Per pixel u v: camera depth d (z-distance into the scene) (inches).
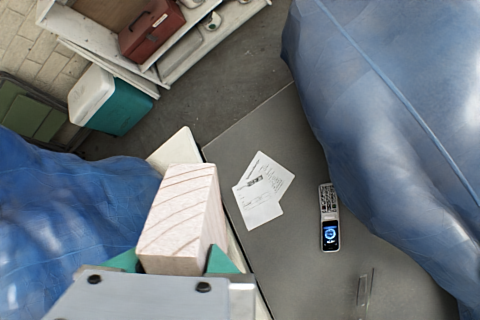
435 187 10.02
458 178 9.04
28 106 62.33
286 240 20.76
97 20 57.95
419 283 15.95
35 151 17.73
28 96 62.17
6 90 57.68
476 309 10.03
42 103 64.13
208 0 56.91
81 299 3.98
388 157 10.79
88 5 53.91
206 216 7.43
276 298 20.29
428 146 9.75
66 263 14.32
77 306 3.81
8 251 12.08
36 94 61.44
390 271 16.98
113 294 4.21
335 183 14.05
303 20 12.96
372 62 10.69
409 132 10.16
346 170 12.68
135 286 4.48
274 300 20.34
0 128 13.90
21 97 59.44
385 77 10.36
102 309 3.82
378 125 10.65
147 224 6.86
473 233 9.47
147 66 62.64
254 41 61.56
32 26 51.60
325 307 18.51
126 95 66.12
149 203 22.13
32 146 18.66
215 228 8.56
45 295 12.26
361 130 10.97
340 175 13.36
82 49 51.35
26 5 47.17
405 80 9.94
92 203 18.76
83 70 68.05
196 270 6.30
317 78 11.99
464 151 8.82
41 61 59.74
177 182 8.21
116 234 18.01
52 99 66.41
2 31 48.55
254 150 23.31
